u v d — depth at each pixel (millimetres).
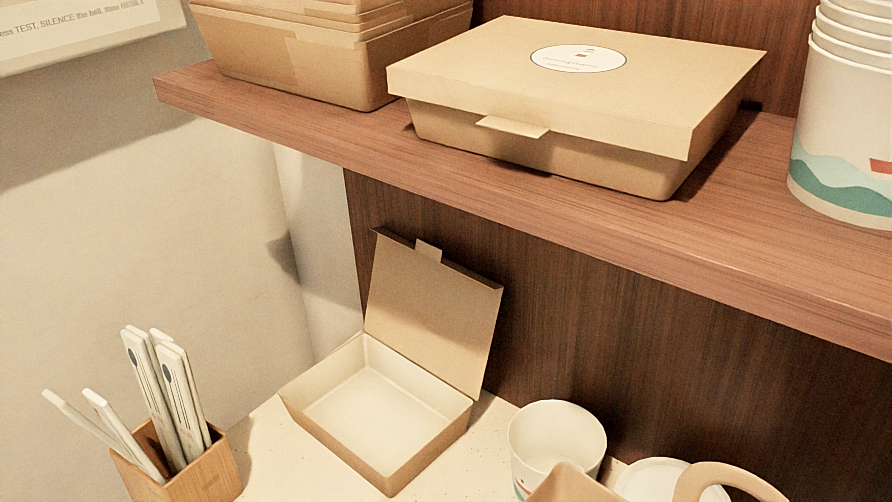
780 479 607
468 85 387
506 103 378
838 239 330
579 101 357
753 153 413
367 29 451
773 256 319
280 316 1020
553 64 409
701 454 654
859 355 506
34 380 742
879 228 336
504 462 739
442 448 742
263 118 500
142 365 629
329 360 824
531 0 541
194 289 876
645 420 680
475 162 416
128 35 632
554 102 359
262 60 524
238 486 706
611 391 692
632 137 342
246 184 887
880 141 312
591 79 385
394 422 791
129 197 761
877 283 299
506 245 689
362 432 780
